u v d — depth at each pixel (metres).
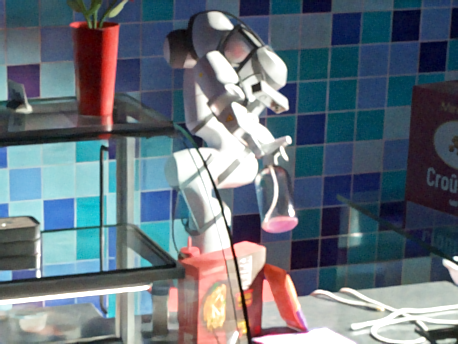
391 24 4.302
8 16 3.958
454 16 4.354
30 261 2.458
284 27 4.205
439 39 4.364
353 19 4.261
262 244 4.415
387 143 4.428
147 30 4.087
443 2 4.328
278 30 4.203
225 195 4.325
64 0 3.989
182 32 3.431
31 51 4.008
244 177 3.546
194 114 3.531
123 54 4.089
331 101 4.326
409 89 4.390
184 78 3.563
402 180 4.485
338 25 4.253
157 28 4.093
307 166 4.374
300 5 4.197
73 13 4.008
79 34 2.470
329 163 4.392
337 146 4.381
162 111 4.179
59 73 4.052
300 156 4.356
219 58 3.075
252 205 4.362
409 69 4.368
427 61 4.377
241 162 3.527
